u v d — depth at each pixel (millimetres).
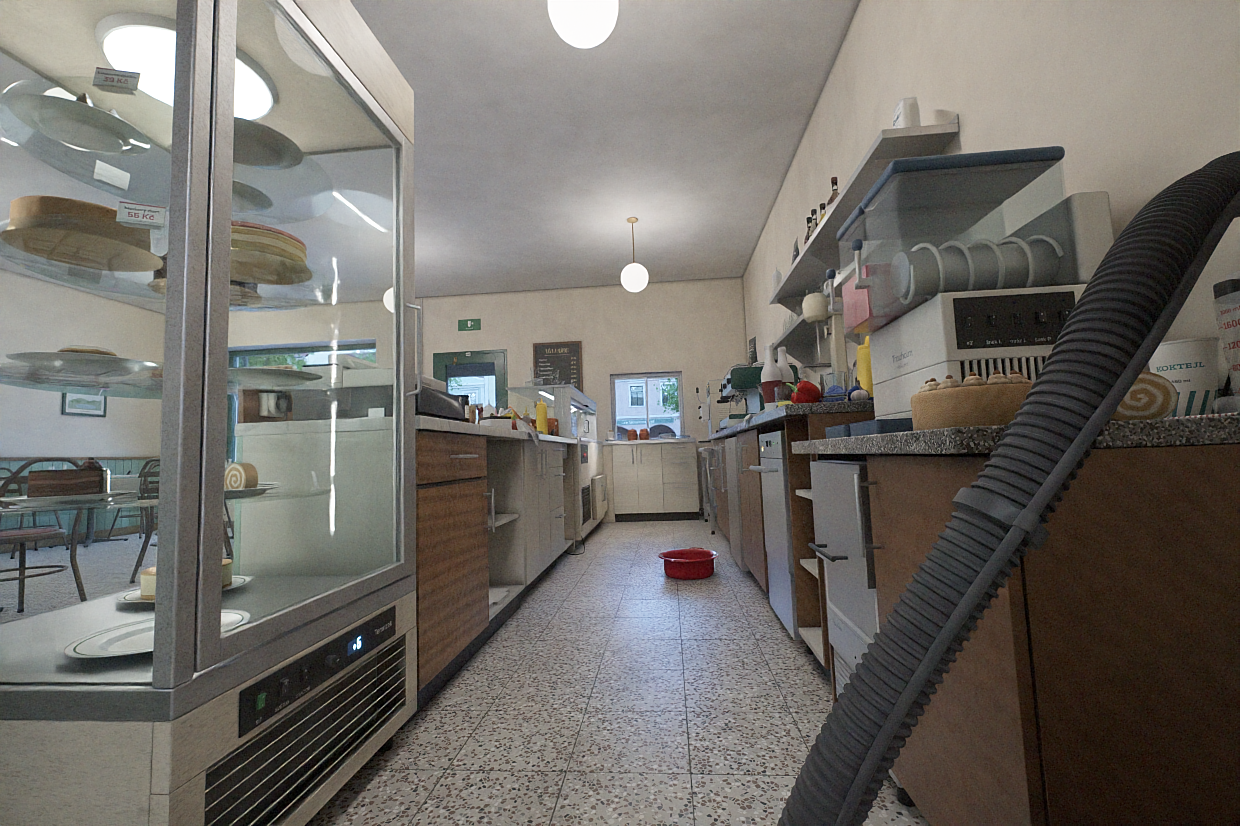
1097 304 240
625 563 3671
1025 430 233
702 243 5381
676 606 2597
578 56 2805
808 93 3165
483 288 6539
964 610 214
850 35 2664
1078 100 1257
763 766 1258
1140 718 633
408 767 1308
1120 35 1138
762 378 2122
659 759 1303
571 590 2984
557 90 3059
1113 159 1168
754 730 1421
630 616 2464
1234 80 919
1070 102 1282
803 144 3588
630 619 2419
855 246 1225
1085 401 223
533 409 6563
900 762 1008
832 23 2649
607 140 3563
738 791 1170
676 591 2879
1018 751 655
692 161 3858
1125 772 630
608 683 1748
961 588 224
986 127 1609
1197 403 856
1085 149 1243
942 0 1819
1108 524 653
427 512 1597
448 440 1773
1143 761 629
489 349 6677
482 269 5886
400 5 2453
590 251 5483
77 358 962
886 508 1022
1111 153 1173
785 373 2145
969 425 814
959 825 803
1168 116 1039
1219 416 710
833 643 1454
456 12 2502
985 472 238
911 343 1248
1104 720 636
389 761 1338
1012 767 668
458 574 1807
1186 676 632
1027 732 646
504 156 3706
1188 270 233
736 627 2256
